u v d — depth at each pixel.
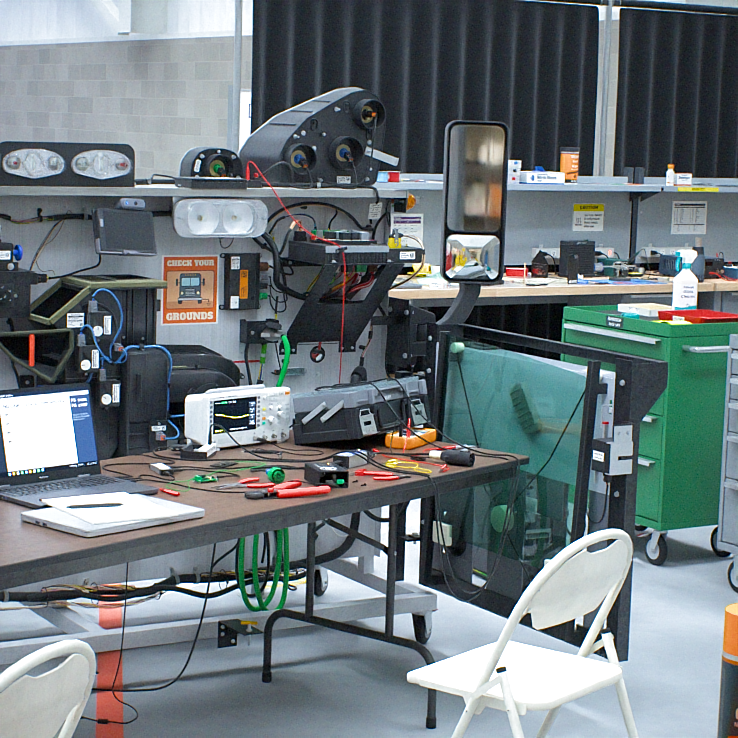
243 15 20.328
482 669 4.384
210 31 20.776
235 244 5.964
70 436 4.881
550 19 10.636
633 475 5.347
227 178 5.812
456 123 6.279
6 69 26.098
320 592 6.754
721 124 11.411
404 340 6.170
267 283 6.018
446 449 5.456
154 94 22.065
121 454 5.585
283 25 9.760
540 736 4.603
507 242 10.455
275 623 5.831
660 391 5.365
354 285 6.119
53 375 5.426
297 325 6.029
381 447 5.545
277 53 9.779
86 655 3.299
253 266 5.973
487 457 5.437
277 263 5.941
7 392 4.767
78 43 23.918
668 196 11.000
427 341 6.133
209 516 4.523
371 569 6.387
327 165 6.110
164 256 5.842
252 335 5.971
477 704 4.180
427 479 5.093
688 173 10.853
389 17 10.112
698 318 7.338
